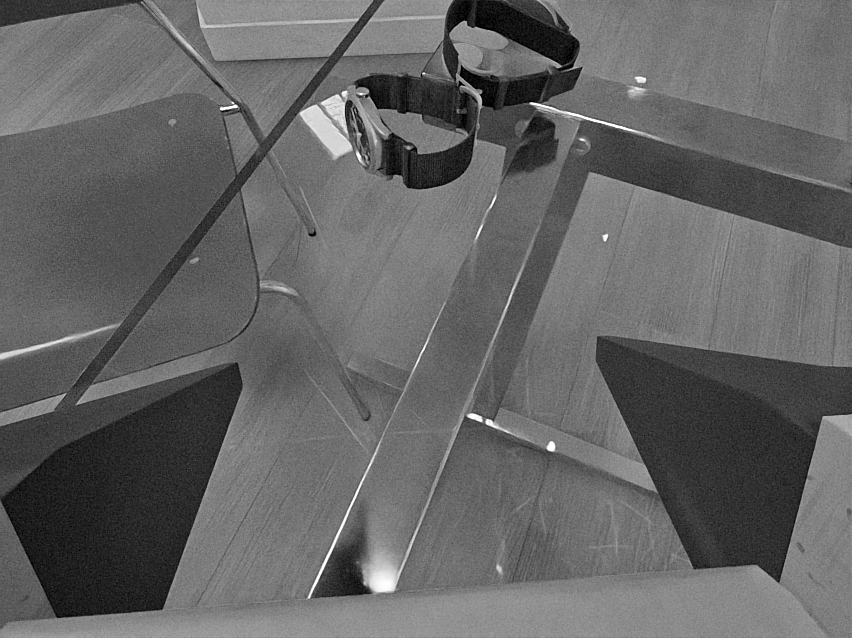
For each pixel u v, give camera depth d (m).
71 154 0.665
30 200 0.632
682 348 0.088
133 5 1.551
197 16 1.523
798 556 0.052
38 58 1.440
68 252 0.598
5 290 0.570
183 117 0.685
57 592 0.054
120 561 0.065
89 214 0.624
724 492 0.065
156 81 1.392
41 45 1.467
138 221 0.617
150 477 0.073
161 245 0.596
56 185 0.643
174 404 0.081
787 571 0.054
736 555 0.063
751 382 0.063
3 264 0.588
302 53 1.419
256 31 1.355
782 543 0.055
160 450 0.076
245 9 1.316
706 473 0.069
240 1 1.297
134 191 0.637
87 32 1.492
